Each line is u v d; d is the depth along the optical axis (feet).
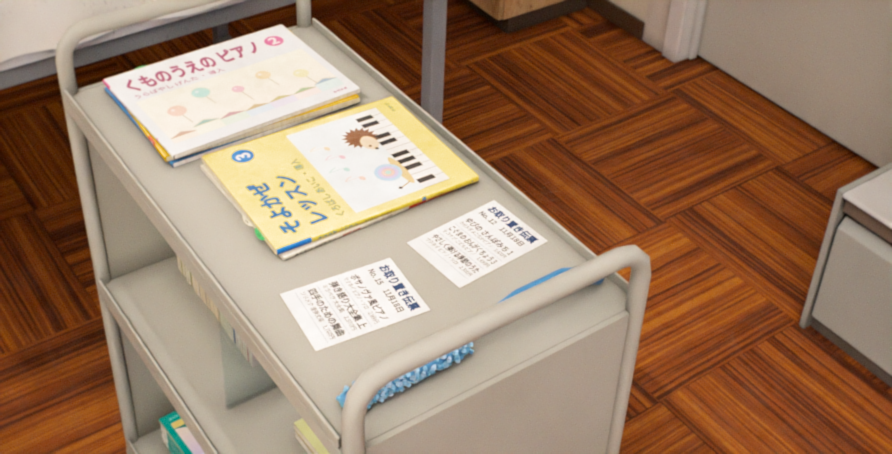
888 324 8.038
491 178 5.084
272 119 5.250
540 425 4.447
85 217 5.872
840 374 8.350
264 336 4.239
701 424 7.905
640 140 10.637
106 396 7.853
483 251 4.680
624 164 10.320
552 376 4.319
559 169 10.212
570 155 10.392
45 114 10.518
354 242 4.691
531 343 4.275
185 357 5.734
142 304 6.022
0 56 5.580
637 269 4.281
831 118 10.699
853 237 8.056
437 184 4.954
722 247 9.447
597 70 11.602
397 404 4.005
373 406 3.992
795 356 8.476
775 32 10.931
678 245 9.441
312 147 5.129
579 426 4.636
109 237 6.023
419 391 4.058
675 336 8.585
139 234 6.130
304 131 5.226
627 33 12.240
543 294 3.990
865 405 8.118
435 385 4.084
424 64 7.601
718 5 11.430
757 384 8.231
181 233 4.685
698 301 8.907
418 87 11.187
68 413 7.718
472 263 4.617
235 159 5.030
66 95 5.386
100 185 5.827
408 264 4.598
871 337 8.206
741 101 11.261
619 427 4.797
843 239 8.134
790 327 8.722
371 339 4.252
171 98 5.349
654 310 8.801
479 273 4.571
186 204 4.837
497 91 11.197
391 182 4.950
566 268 4.384
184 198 4.869
